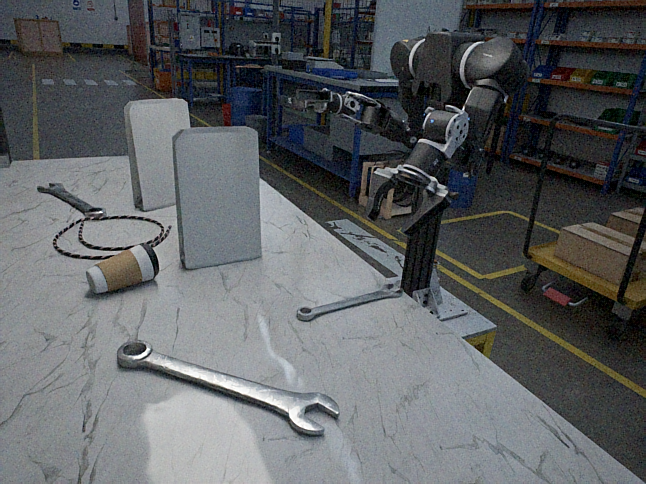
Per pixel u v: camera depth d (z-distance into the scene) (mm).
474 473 501
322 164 4180
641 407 1774
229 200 879
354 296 828
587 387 1862
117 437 515
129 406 558
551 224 3592
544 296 2530
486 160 5484
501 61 967
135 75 11973
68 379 593
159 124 1124
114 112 6876
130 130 1094
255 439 524
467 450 529
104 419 537
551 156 5100
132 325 708
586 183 4795
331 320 754
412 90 1207
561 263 2406
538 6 4797
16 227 1009
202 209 858
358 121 1334
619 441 1611
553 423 575
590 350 2095
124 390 582
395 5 4484
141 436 518
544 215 3778
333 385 614
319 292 834
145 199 1129
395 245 3037
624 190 4636
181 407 562
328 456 509
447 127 769
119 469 478
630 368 1992
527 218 3683
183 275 860
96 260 893
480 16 5926
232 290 821
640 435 1643
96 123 6056
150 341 675
